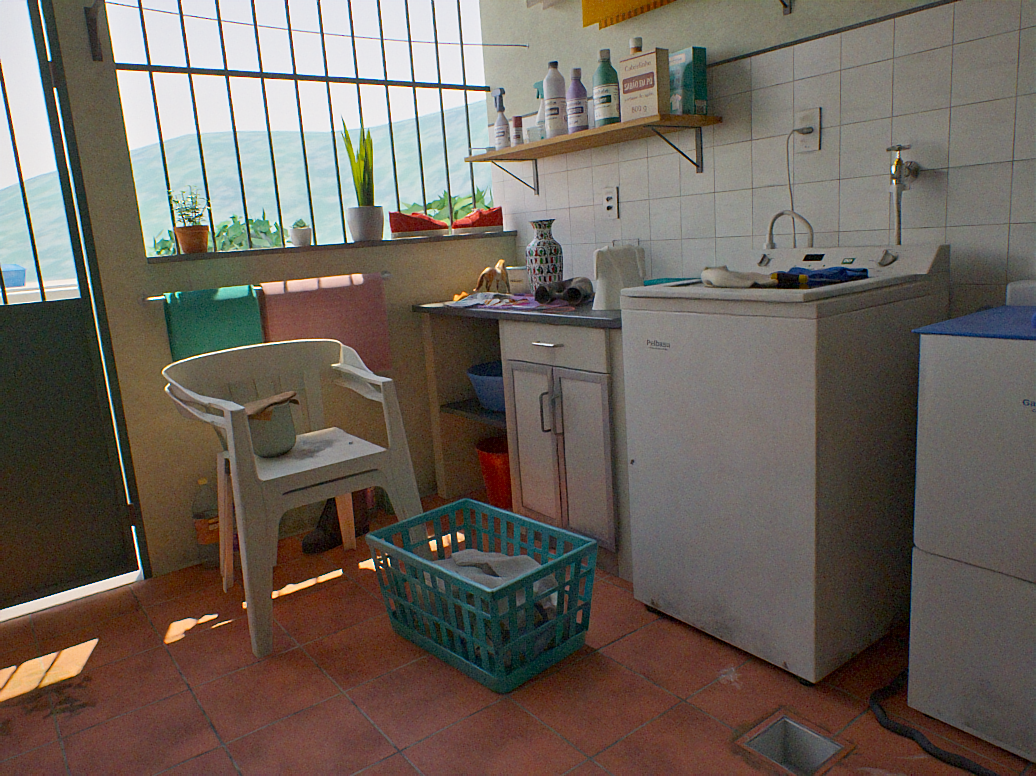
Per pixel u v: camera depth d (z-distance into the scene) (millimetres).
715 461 1899
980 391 1443
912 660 1659
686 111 2470
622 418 2307
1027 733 1492
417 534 2408
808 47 2211
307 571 2668
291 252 2858
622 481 2356
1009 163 1853
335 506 2864
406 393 3244
